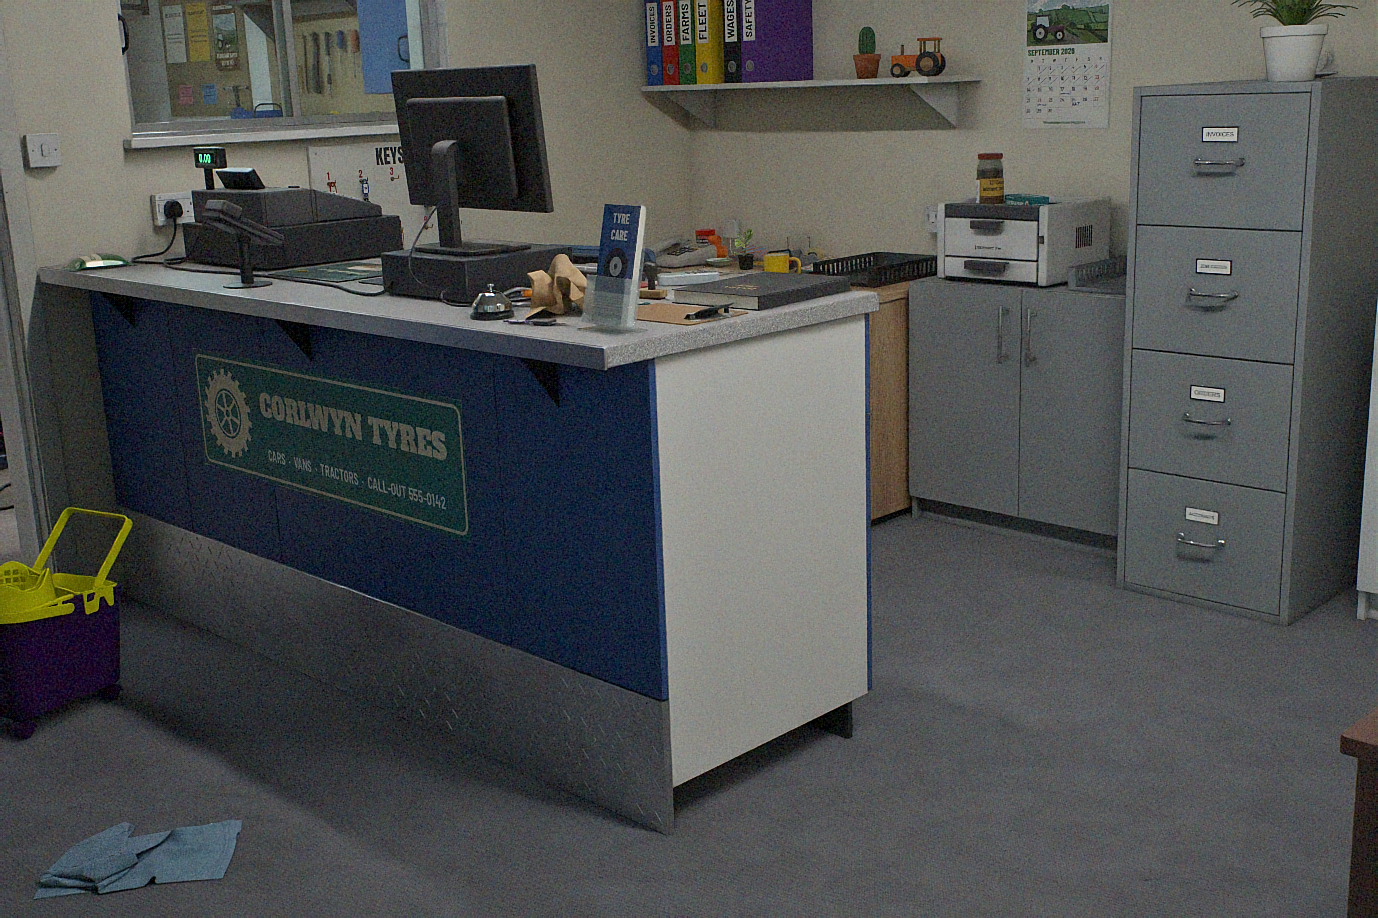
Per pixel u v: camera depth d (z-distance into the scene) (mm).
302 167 4626
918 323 4653
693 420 2762
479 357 3000
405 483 3269
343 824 2964
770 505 2951
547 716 3068
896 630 3883
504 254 3173
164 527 4126
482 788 3093
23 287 4074
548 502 2935
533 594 3026
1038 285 4398
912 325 4671
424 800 3051
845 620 3177
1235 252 3722
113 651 3582
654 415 2690
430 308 3075
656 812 2883
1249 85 3620
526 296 3107
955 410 4619
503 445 3001
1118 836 2813
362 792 3096
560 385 2842
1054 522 4450
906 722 3333
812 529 3055
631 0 5472
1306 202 3579
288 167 4593
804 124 5380
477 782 3121
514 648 3106
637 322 2804
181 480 4007
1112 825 2854
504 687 3153
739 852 2801
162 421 4018
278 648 3807
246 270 3523
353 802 3054
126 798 3110
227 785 3150
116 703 3599
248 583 3851
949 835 2837
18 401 4167
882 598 4122
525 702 3112
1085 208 4463
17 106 4009
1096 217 4515
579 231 5451
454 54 4962
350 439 3388
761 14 5079
